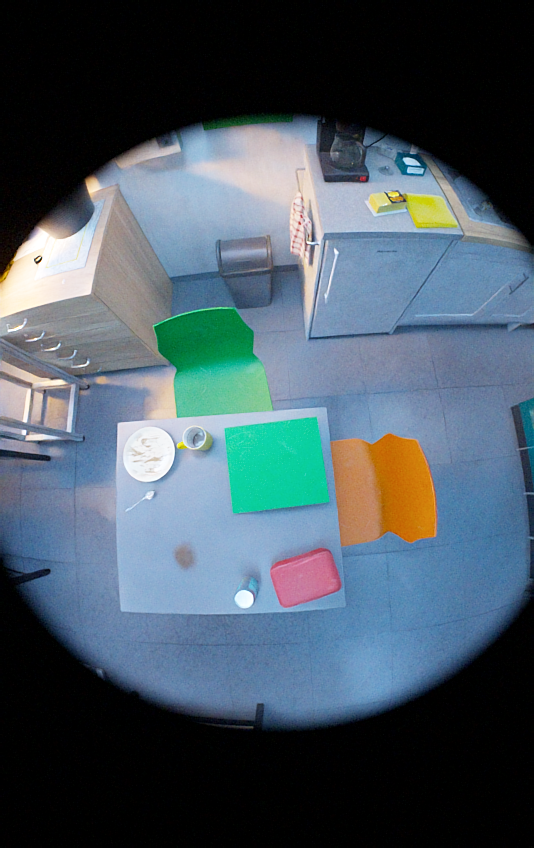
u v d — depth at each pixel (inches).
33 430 52.46
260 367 51.71
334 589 31.52
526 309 59.80
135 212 53.16
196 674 57.06
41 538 64.48
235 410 51.14
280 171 47.79
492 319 64.92
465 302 58.17
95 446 68.93
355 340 72.13
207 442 35.93
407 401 68.38
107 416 70.43
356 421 67.83
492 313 62.02
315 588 31.63
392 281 50.15
